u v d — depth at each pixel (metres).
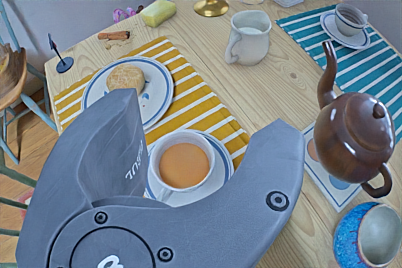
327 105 0.359
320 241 0.358
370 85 0.482
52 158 0.091
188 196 0.394
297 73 0.502
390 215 0.313
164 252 0.068
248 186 0.086
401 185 0.382
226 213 0.078
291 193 0.086
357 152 0.300
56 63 0.557
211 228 0.075
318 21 0.576
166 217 0.077
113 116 0.113
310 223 0.373
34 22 1.139
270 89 0.486
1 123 1.421
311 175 0.398
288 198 0.083
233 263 0.067
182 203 0.387
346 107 0.315
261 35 0.430
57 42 1.351
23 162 1.280
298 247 0.358
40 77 1.294
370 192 0.332
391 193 0.378
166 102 0.461
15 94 0.935
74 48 0.575
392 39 0.854
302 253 0.353
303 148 0.109
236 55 0.480
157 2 0.577
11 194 1.192
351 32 0.508
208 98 0.480
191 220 0.076
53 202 0.078
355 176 0.318
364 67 0.506
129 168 0.141
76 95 0.503
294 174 0.093
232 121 0.456
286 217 0.079
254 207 0.080
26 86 1.421
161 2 0.577
